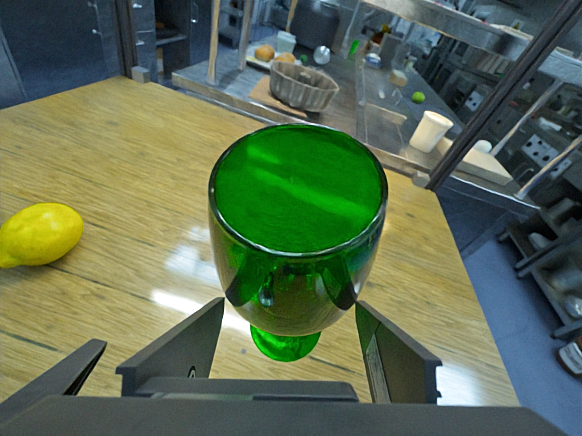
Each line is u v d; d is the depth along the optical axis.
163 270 0.399
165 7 2.537
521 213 0.941
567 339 1.784
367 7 5.838
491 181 0.980
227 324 0.368
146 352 0.067
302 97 0.880
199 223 0.486
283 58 1.270
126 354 0.310
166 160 0.592
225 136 0.745
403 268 0.555
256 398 0.058
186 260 0.423
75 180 0.477
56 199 0.437
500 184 0.984
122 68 0.818
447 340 0.454
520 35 0.700
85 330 0.316
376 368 0.102
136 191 0.500
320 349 0.380
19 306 0.314
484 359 0.447
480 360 0.443
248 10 0.982
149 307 0.355
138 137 0.625
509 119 2.838
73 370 0.094
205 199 0.537
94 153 0.543
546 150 2.227
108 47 1.770
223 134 0.750
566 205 2.024
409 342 0.078
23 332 0.298
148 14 2.015
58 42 1.448
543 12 4.060
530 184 0.900
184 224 0.475
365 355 0.118
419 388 0.069
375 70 1.869
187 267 0.414
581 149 2.137
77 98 0.672
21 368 0.276
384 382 0.093
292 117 0.885
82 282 0.354
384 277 0.520
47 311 0.319
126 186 0.502
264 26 7.789
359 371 0.373
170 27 2.570
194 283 0.398
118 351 0.310
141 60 2.111
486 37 0.675
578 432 1.321
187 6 2.497
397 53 2.025
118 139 0.598
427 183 0.851
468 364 0.431
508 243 2.509
